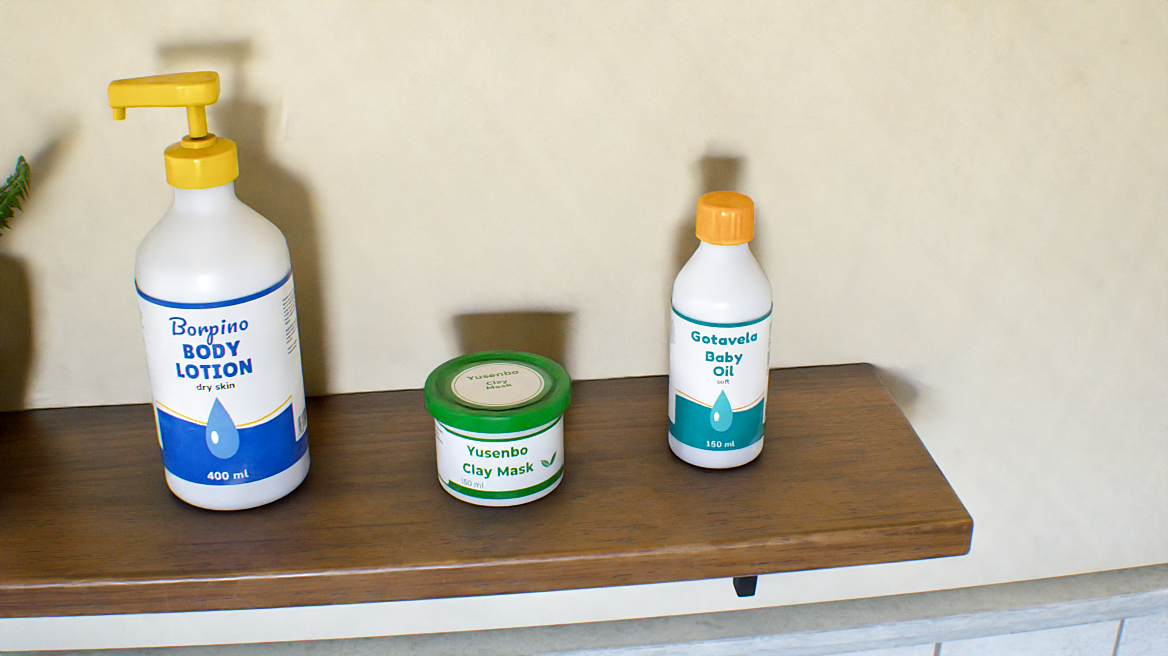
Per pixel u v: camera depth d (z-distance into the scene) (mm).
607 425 733
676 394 686
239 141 701
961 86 738
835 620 851
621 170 734
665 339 778
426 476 686
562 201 737
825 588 865
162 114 690
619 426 732
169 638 821
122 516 649
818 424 733
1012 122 750
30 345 732
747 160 741
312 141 706
